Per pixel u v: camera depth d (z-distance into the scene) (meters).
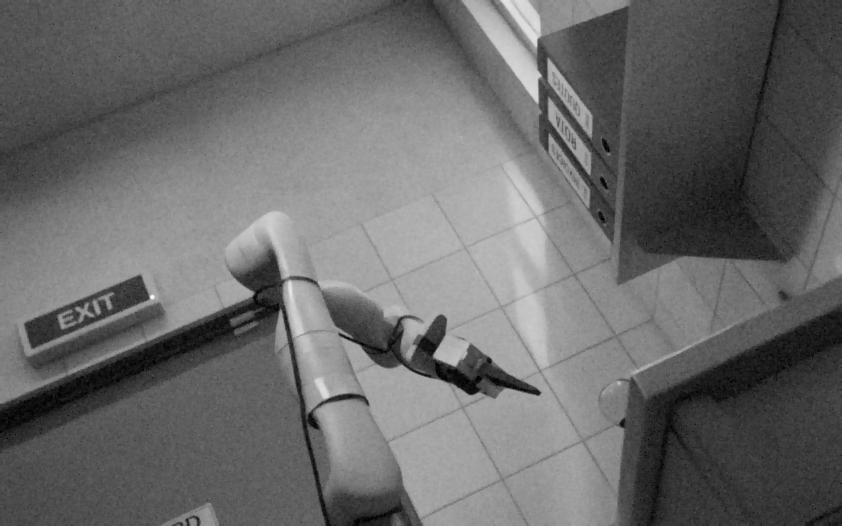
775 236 1.893
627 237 1.887
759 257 1.890
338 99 3.097
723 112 1.731
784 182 1.790
